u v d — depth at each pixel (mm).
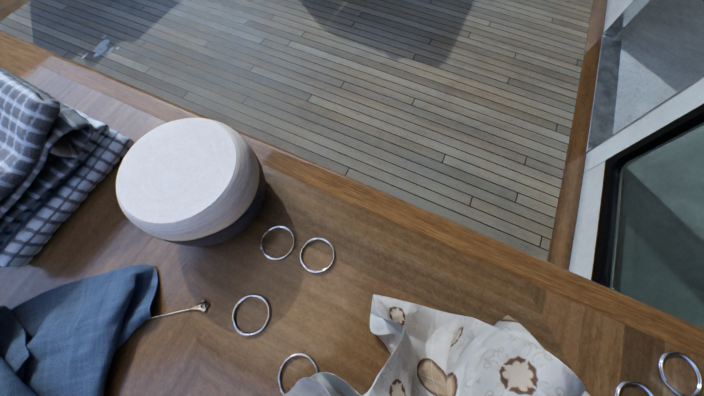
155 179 178
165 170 180
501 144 1270
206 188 175
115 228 230
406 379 147
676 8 1663
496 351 127
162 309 205
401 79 1430
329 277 214
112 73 1463
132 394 184
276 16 1635
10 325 196
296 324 201
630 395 181
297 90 1404
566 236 1097
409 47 1524
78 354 181
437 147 1265
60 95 289
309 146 1271
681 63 1475
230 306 206
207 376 188
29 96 188
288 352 193
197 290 210
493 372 119
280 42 1545
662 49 1518
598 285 212
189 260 219
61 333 187
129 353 193
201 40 1558
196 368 190
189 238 179
